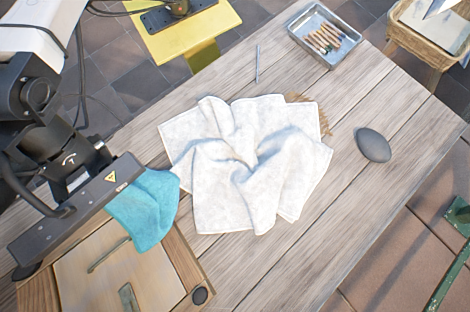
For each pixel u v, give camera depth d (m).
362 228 0.662
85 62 1.635
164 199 0.640
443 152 0.745
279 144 0.677
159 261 0.598
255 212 0.631
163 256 0.602
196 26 0.915
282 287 0.608
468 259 0.808
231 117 0.743
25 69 0.369
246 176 0.660
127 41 1.704
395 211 0.680
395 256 0.804
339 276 0.620
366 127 0.766
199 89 0.796
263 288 0.607
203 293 0.565
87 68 1.619
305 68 0.836
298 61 0.845
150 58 1.661
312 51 0.833
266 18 1.812
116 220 0.627
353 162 0.726
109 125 1.485
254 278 0.614
